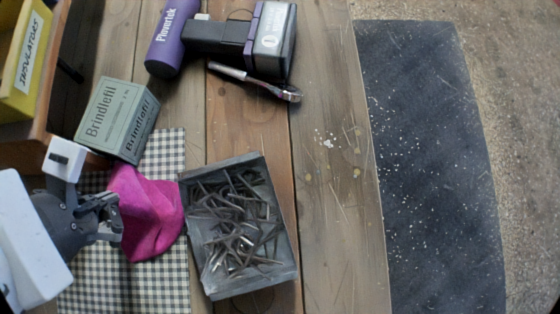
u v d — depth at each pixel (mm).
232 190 485
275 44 480
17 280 163
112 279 458
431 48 1596
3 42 341
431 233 1357
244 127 527
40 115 322
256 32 495
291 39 503
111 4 591
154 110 513
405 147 1456
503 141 1475
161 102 537
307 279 469
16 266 162
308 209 496
